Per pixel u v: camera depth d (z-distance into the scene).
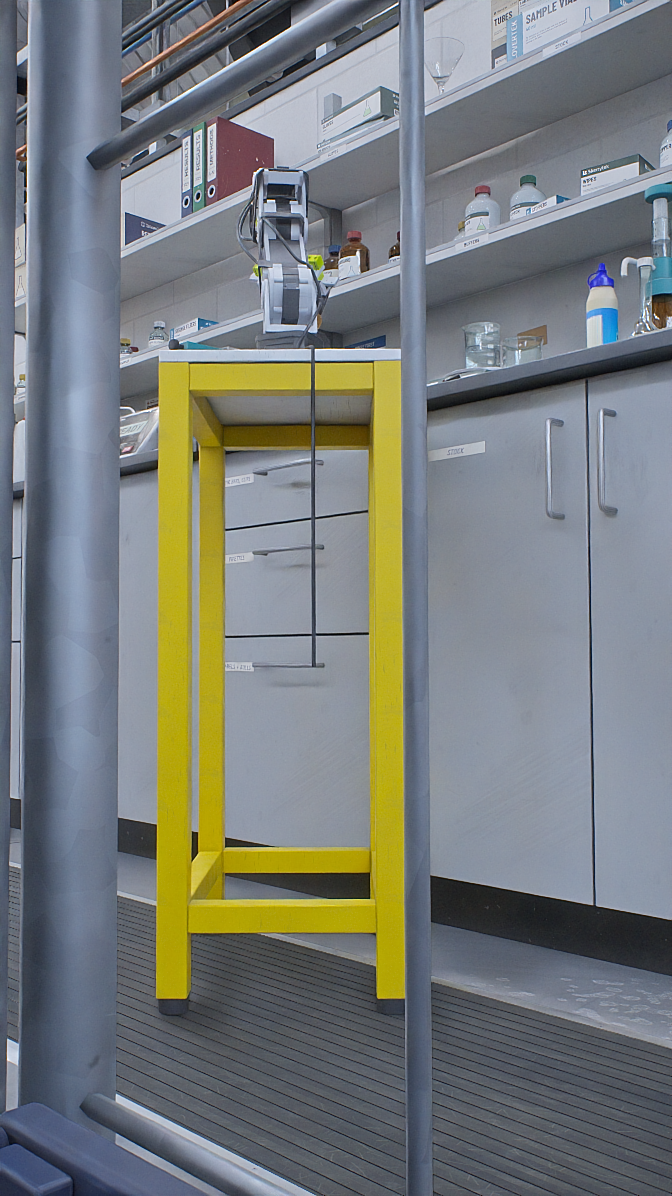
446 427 1.846
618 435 1.609
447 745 1.823
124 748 2.503
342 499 2.019
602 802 1.610
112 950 0.229
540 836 1.686
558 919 1.759
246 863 1.845
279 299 1.678
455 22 2.739
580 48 2.192
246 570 2.211
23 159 4.430
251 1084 1.210
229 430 1.880
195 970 1.647
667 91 2.314
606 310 1.822
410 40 0.166
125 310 3.765
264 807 2.150
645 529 1.573
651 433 1.571
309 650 2.071
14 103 0.221
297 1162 1.021
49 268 0.228
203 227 3.097
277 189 2.049
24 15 8.082
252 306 3.275
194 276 3.487
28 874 0.224
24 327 4.033
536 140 2.551
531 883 1.695
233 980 1.592
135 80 3.970
